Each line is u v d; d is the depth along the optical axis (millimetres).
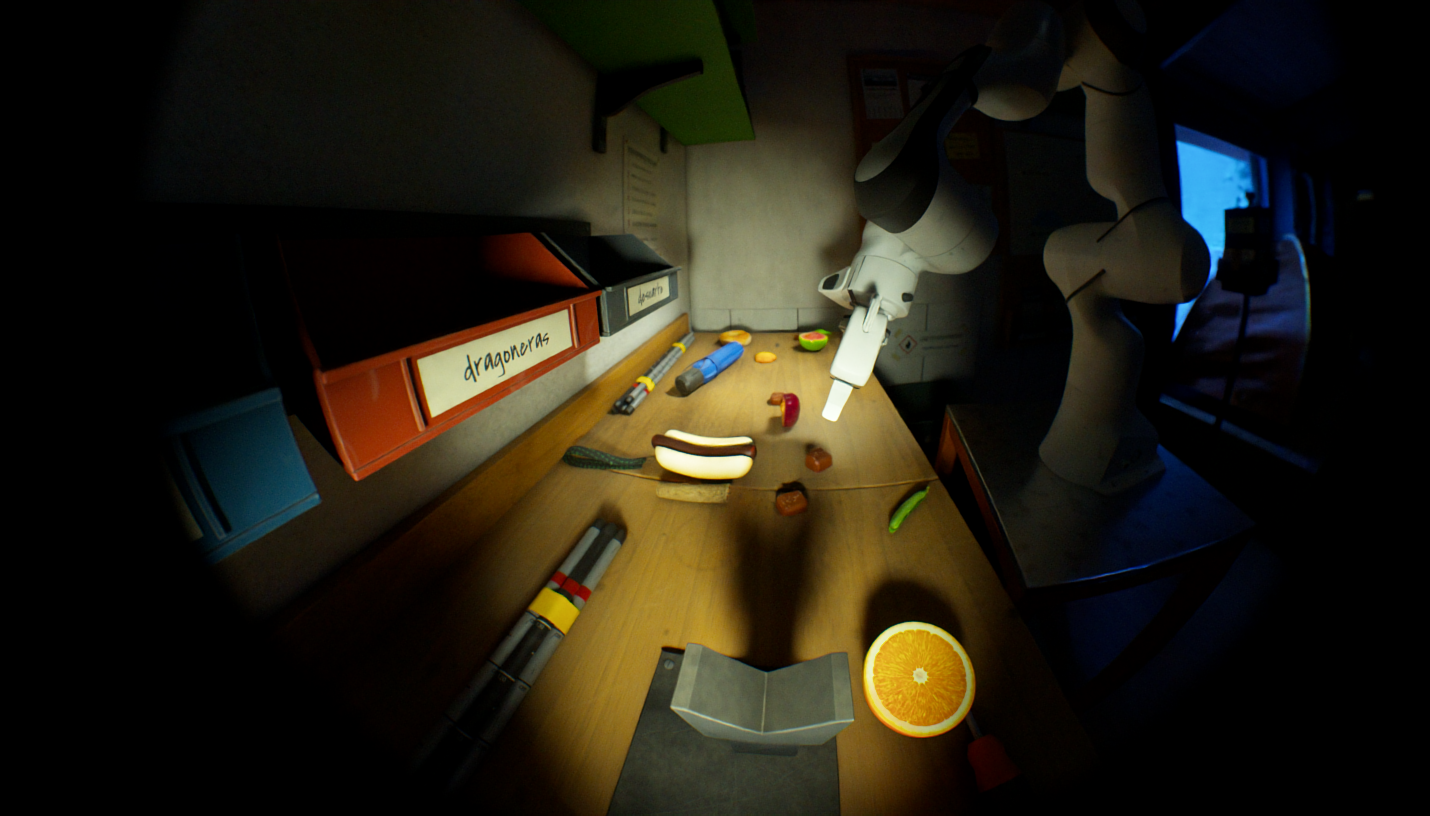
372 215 155
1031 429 407
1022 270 982
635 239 471
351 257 132
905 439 402
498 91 293
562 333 204
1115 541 152
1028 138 945
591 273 483
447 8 194
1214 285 678
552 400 388
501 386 142
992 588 148
